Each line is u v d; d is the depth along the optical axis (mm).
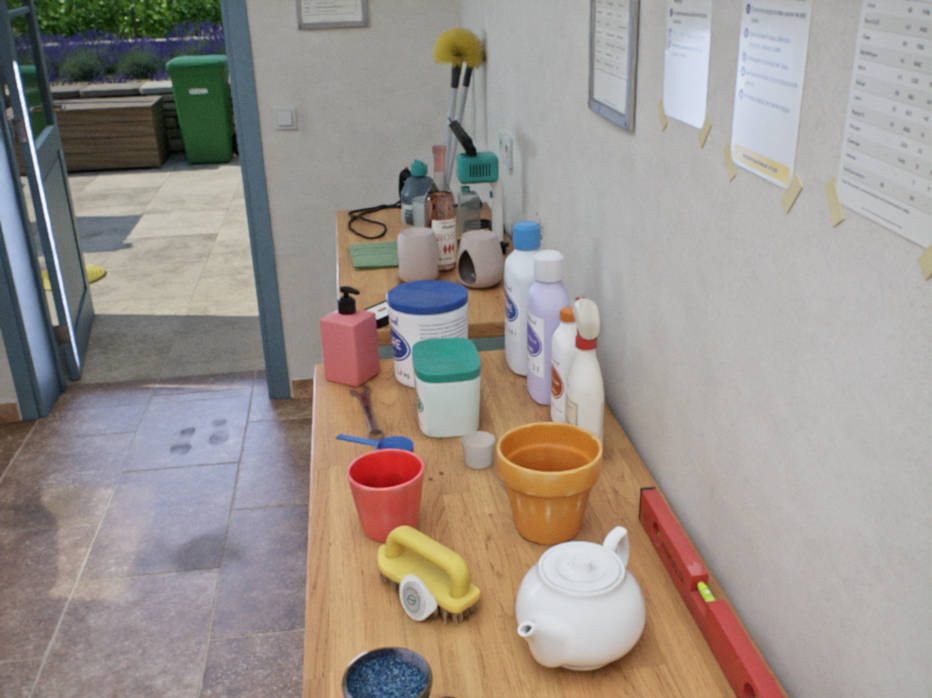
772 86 937
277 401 3641
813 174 871
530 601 1008
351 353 1688
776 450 997
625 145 1449
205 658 2305
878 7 742
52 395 3654
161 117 8071
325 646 1069
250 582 2581
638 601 1008
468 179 2265
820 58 841
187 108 7750
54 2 31967
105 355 4120
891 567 790
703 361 1190
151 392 3749
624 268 1507
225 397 3688
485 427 1556
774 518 1015
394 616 1115
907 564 765
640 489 1270
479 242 2066
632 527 1274
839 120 817
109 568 2657
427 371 1486
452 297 1674
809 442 920
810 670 956
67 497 3021
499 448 1226
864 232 791
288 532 2803
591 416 1395
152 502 2979
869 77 763
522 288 1667
